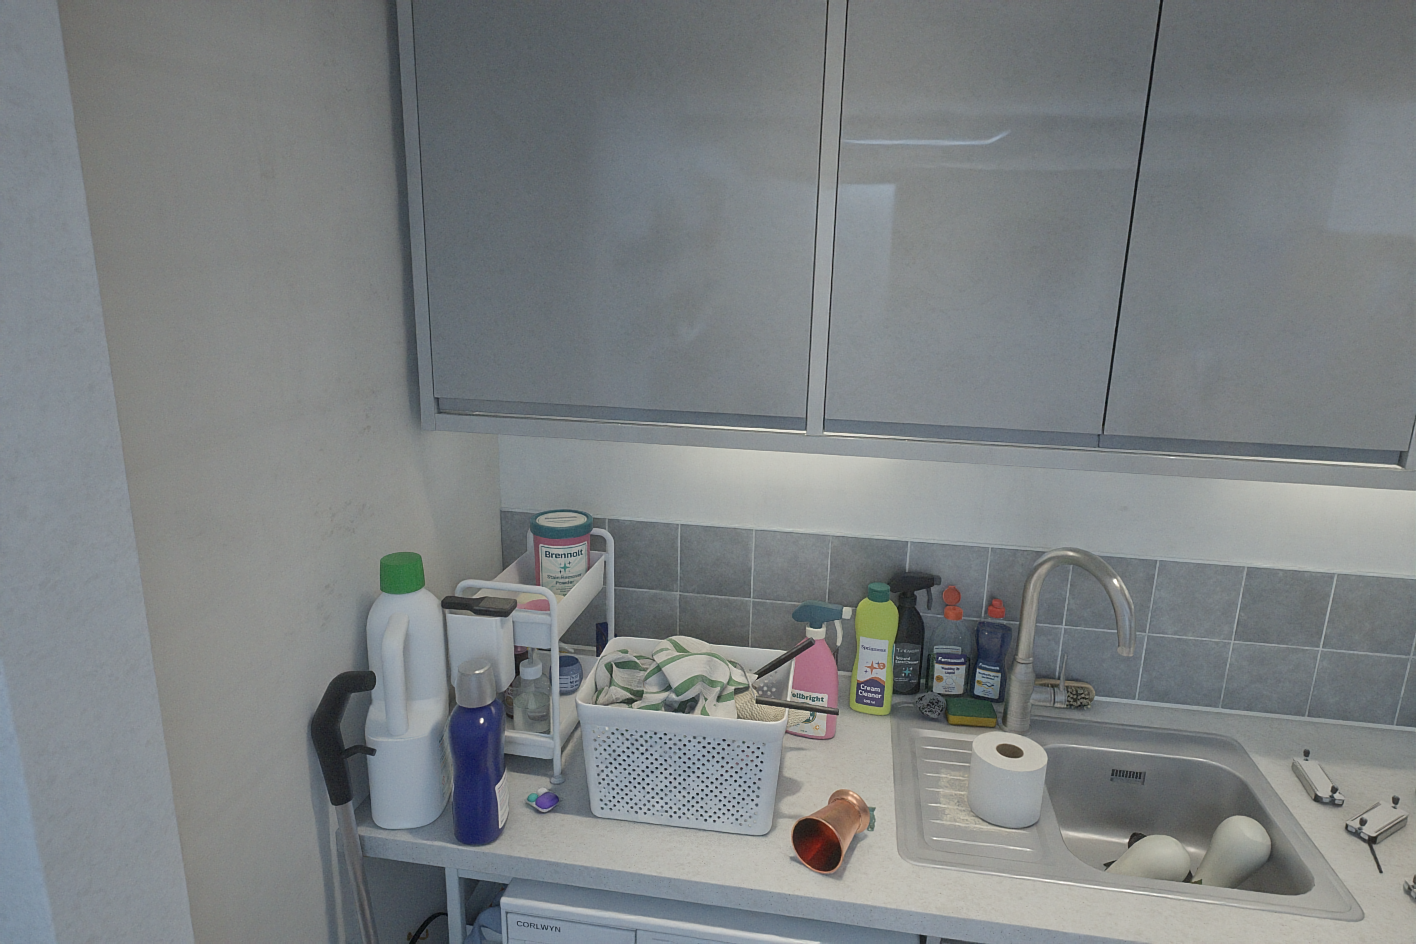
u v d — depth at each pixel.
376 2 1.293
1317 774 1.494
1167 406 1.260
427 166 1.350
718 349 1.345
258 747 1.136
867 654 1.653
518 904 1.292
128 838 0.795
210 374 1.009
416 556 1.334
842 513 1.759
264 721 1.145
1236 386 1.238
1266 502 1.622
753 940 1.240
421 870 1.618
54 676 0.709
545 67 1.286
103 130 0.848
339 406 1.266
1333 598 1.637
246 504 1.084
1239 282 1.206
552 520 1.582
